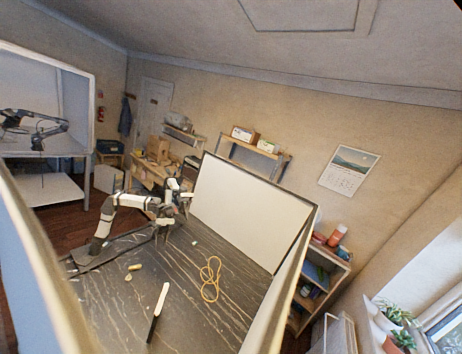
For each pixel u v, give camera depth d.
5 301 1.366
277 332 0.323
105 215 0.939
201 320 0.940
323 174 1.655
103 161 3.388
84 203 2.336
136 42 2.432
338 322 1.271
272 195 1.312
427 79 1.110
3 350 1.155
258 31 1.114
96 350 0.234
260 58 1.531
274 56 1.404
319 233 1.642
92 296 0.891
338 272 1.551
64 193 2.270
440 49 0.847
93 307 0.853
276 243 1.345
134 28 1.905
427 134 1.282
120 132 3.752
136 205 0.935
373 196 1.483
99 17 1.994
